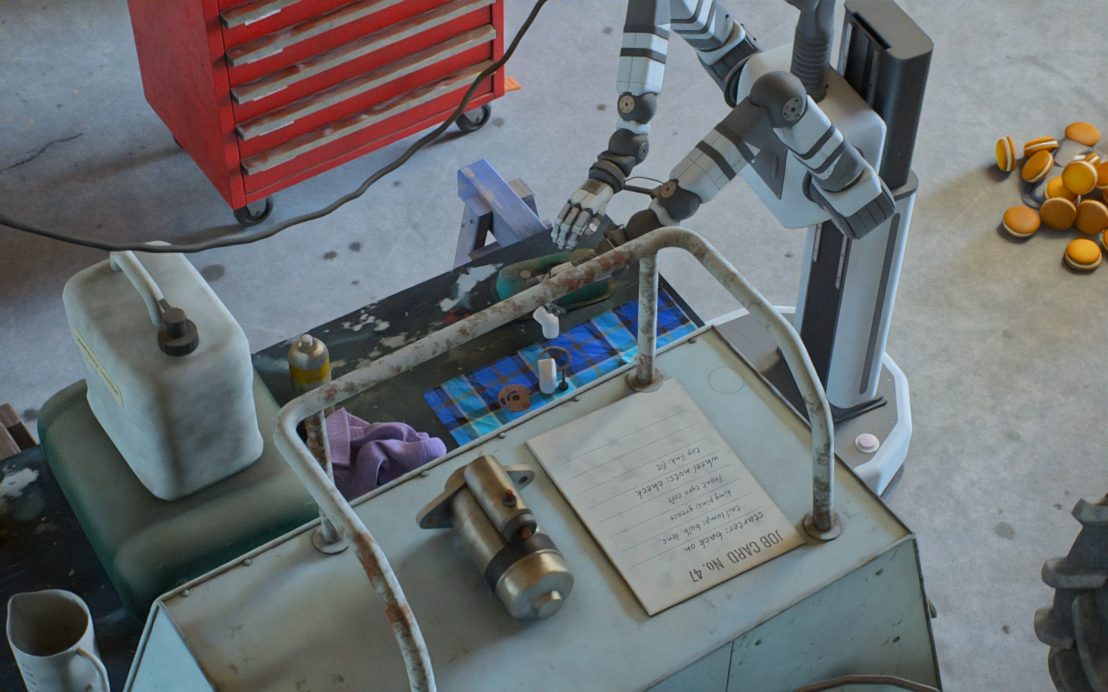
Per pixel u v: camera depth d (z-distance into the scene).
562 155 4.946
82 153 4.926
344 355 3.390
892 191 3.639
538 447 2.744
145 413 2.787
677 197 3.168
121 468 2.989
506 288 3.445
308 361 3.164
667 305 3.477
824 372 4.049
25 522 3.146
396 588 2.291
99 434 3.032
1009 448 4.340
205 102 4.434
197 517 2.926
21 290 4.614
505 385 3.348
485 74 2.268
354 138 4.684
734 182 4.889
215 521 2.925
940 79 5.158
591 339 3.420
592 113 5.051
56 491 3.188
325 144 4.642
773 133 3.479
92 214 4.784
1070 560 3.378
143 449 2.872
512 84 4.967
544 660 2.519
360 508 2.675
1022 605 4.065
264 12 4.238
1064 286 4.669
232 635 2.537
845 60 3.538
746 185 4.883
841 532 2.657
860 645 2.795
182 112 4.622
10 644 2.838
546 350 3.397
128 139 4.963
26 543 3.119
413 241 4.738
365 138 4.705
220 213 4.792
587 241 3.580
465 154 4.943
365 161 4.921
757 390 2.824
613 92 5.106
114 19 5.274
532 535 2.529
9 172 4.877
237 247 4.717
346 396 2.461
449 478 2.618
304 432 3.276
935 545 4.163
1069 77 5.170
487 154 4.944
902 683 2.236
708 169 3.163
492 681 2.497
